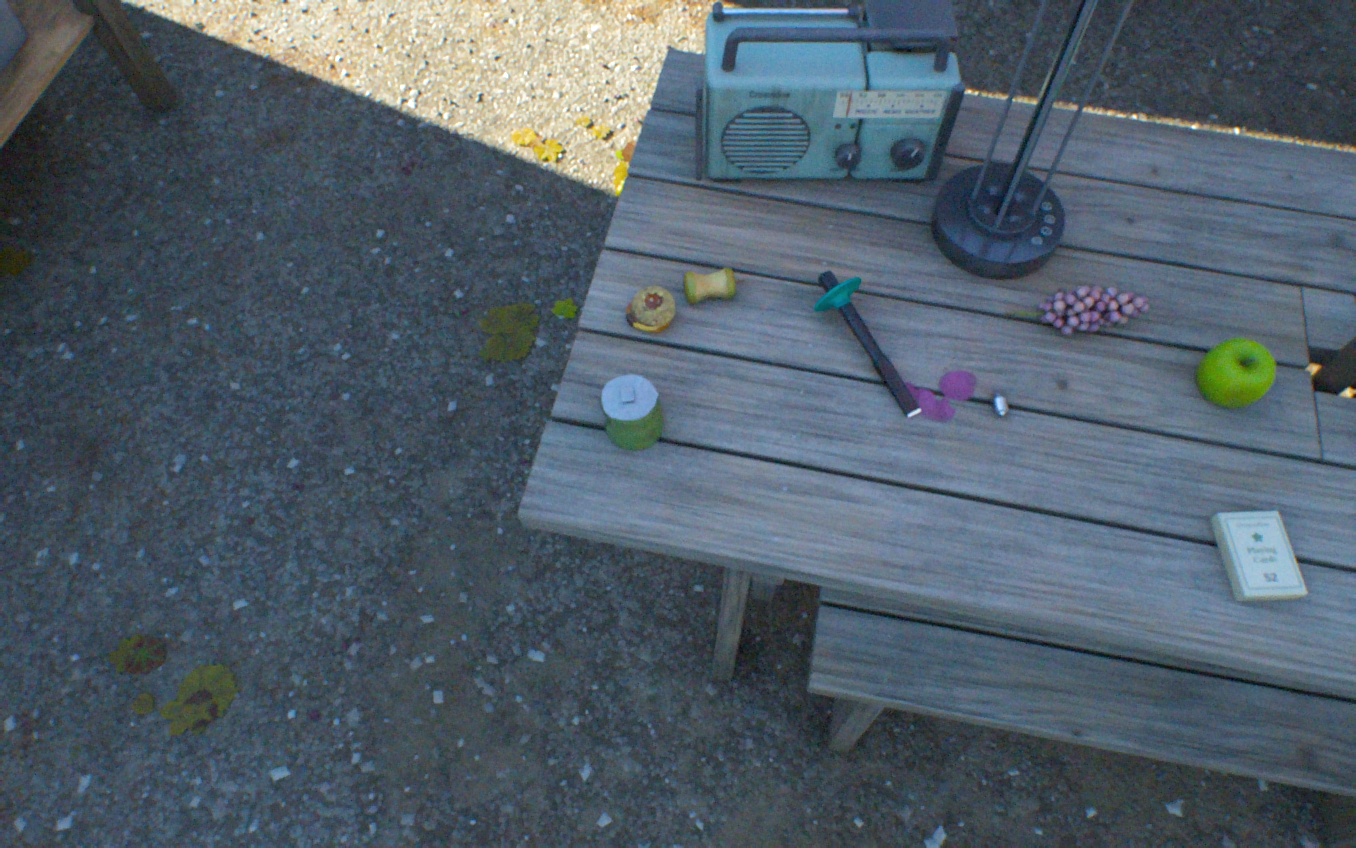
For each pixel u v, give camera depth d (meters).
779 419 1.049
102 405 1.901
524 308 2.019
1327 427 1.051
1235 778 1.581
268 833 1.526
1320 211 1.204
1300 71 2.400
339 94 2.327
